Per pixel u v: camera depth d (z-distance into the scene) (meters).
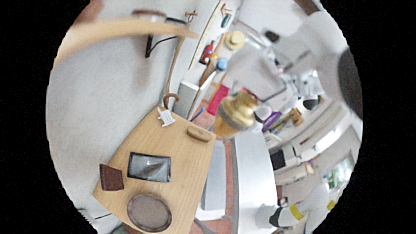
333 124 0.287
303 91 0.205
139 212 0.143
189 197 0.274
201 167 0.389
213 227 0.532
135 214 0.128
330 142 0.358
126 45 0.136
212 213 0.599
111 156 0.226
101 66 0.100
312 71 0.071
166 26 0.094
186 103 0.886
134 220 0.104
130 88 0.244
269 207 0.230
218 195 0.702
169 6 0.147
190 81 1.092
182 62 0.557
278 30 0.862
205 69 1.720
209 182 0.778
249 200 0.296
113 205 0.102
